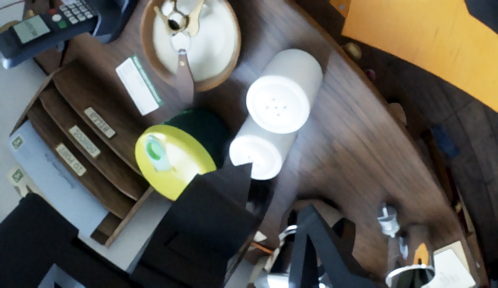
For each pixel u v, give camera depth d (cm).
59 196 30.9
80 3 22.2
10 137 28.0
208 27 25.7
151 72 32.3
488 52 23.3
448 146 96.2
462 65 26.7
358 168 30.3
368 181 30.8
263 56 26.3
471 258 31.9
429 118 95.7
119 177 34.9
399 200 30.8
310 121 29.0
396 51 30.2
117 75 34.7
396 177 29.0
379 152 28.0
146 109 36.6
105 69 34.9
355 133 27.8
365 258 40.1
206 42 26.9
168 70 28.8
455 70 27.6
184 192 5.7
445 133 94.5
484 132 85.8
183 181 27.9
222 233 5.8
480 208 107.2
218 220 5.8
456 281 35.9
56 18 19.2
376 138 27.2
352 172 30.9
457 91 83.3
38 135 31.6
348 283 8.5
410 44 28.7
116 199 35.2
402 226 33.1
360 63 80.3
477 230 116.0
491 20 19.9
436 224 30.7
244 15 24.2
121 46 31.4
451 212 28.7
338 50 23.5
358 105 25.8
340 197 33.9
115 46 31.7
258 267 46.4
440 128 94.4
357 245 38.7
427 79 87.0
